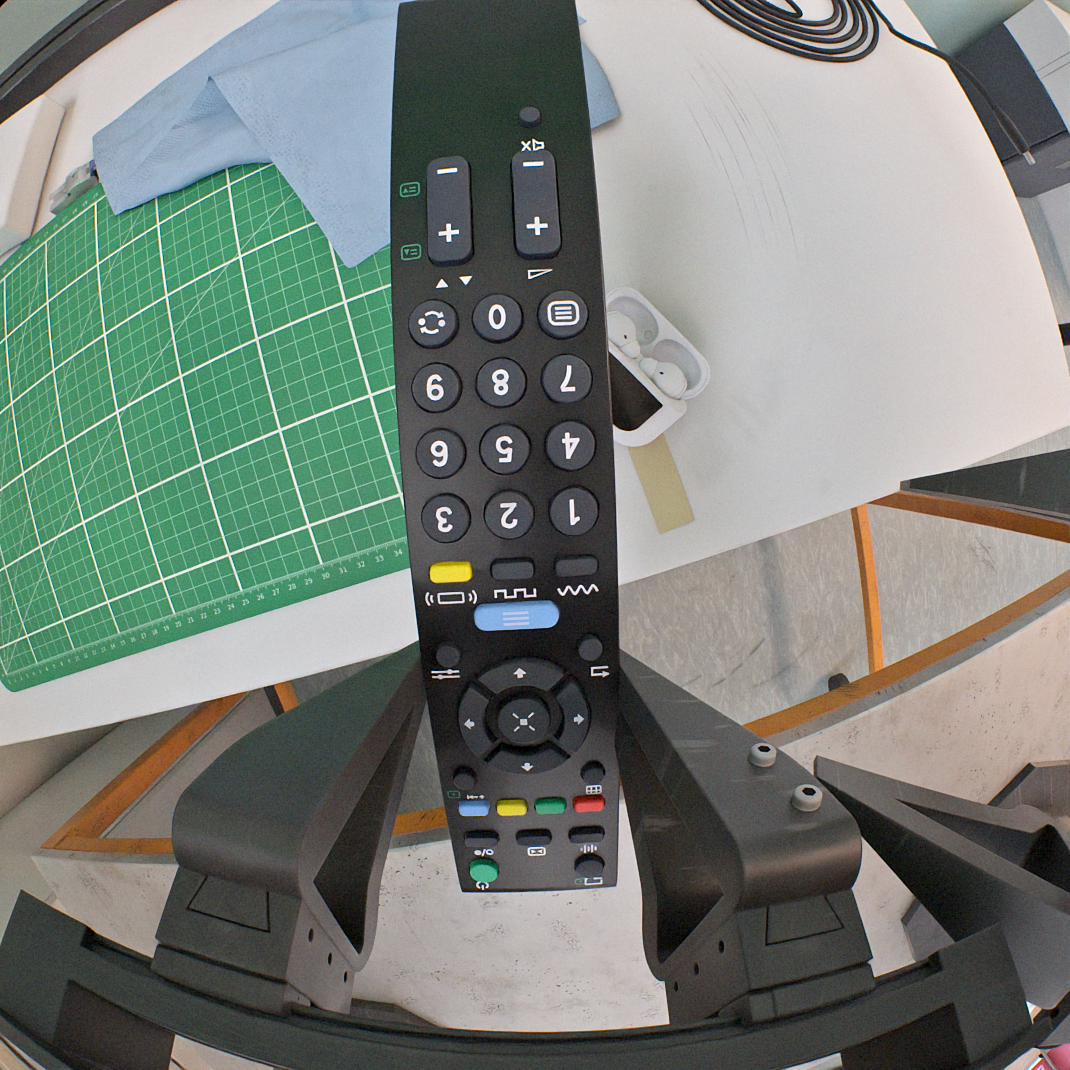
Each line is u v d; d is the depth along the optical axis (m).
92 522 0.259
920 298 0.260
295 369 0.253
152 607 0.268
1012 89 0.534
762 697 1.087
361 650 0.278
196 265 0.241
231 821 0.058
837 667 1.086
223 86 0.196
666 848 0.096
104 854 0.282
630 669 0.118
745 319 0.260
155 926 0.280
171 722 0.864
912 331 0.263
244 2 0.211
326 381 0.255
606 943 0.285
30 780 0.624
